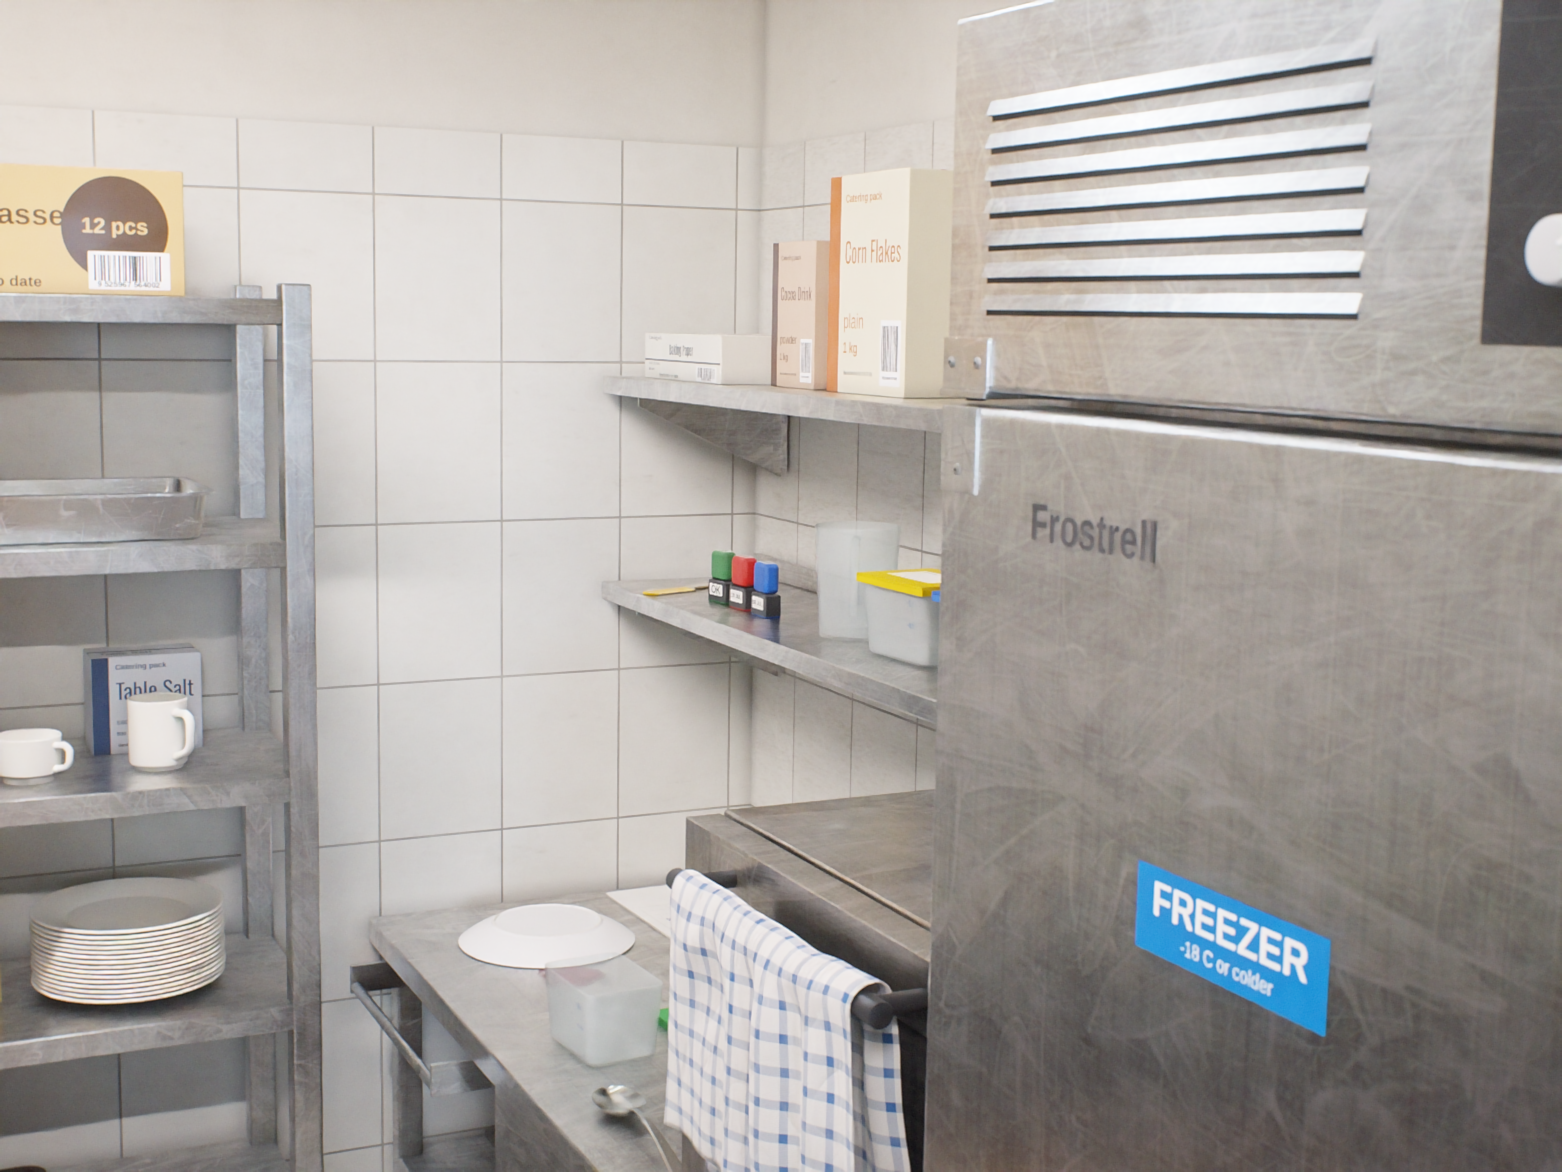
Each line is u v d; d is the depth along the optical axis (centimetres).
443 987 280.9
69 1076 296.2
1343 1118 98.5
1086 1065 118.7
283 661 268.3
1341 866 97.8
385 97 298.8
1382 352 94.3
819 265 266.2
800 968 158.8
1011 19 122.1
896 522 289.6
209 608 296.4
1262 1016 103.8
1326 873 98.8
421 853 315.6
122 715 279.5
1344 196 96.2
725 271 325.5
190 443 292.1
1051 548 119.8
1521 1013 87.7
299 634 266.3
